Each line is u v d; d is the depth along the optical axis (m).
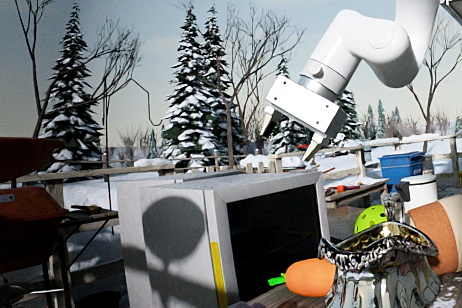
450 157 5.467
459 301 0.297
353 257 0.172
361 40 0.494
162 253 0.912
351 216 2.278
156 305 0.931
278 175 1.173
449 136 5.445
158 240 0.924
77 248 1.741
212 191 0.803
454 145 5.425
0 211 0.976
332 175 4.103
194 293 0.832
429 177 2.790
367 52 0.487
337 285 0.205
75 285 1.542
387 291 0.188
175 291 0.878
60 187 1.565
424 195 2.728
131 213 1.355
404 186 2.737
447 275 0.364
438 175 5.536
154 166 2.111
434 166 5.930
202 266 0.816
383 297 0.186
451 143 5.449
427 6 0.572
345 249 0.245
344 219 2.200
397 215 0.310
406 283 0.196
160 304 0.919
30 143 0.406
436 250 0.217
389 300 0.185
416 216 0.363
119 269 1.791
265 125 0.515
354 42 0.501
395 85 0.564
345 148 4.351
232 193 0.857
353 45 0.503
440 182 5.624
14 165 0.397
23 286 1.109
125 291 1.842
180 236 0.866
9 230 0.987
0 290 1.064
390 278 0.193
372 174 5.438
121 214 1.364
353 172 4.530
